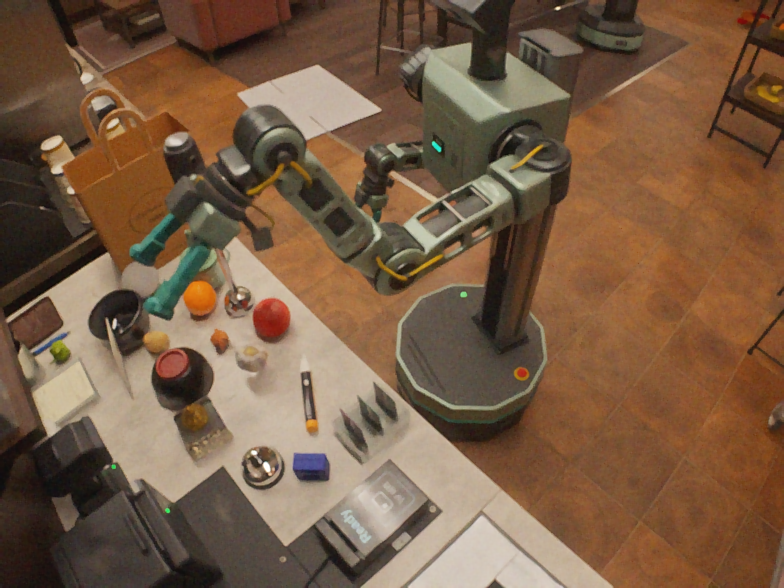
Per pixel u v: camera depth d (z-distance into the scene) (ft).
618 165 9.045
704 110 10.563
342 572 2.238
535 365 5.373
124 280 3.094
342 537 2.175
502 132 2.882
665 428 5.715
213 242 1.723
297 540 2.338
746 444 5.482
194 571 1.964
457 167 3.367
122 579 1.795
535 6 14.582
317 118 10.144
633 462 5.472
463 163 3.277
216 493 2.487
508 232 4.385
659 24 14.116
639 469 5.411
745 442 5.500
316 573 2.216
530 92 2.931
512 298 4.852
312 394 2.814
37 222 3.431
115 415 2.783
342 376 2.951
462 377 5.309
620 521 5.043
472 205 2.684
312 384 2.876
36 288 3.645
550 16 14.020
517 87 2.971
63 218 3.899
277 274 7.453
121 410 2.806
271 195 8.626
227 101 10.891
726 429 5.636
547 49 3.062
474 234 7.889
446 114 3.215
